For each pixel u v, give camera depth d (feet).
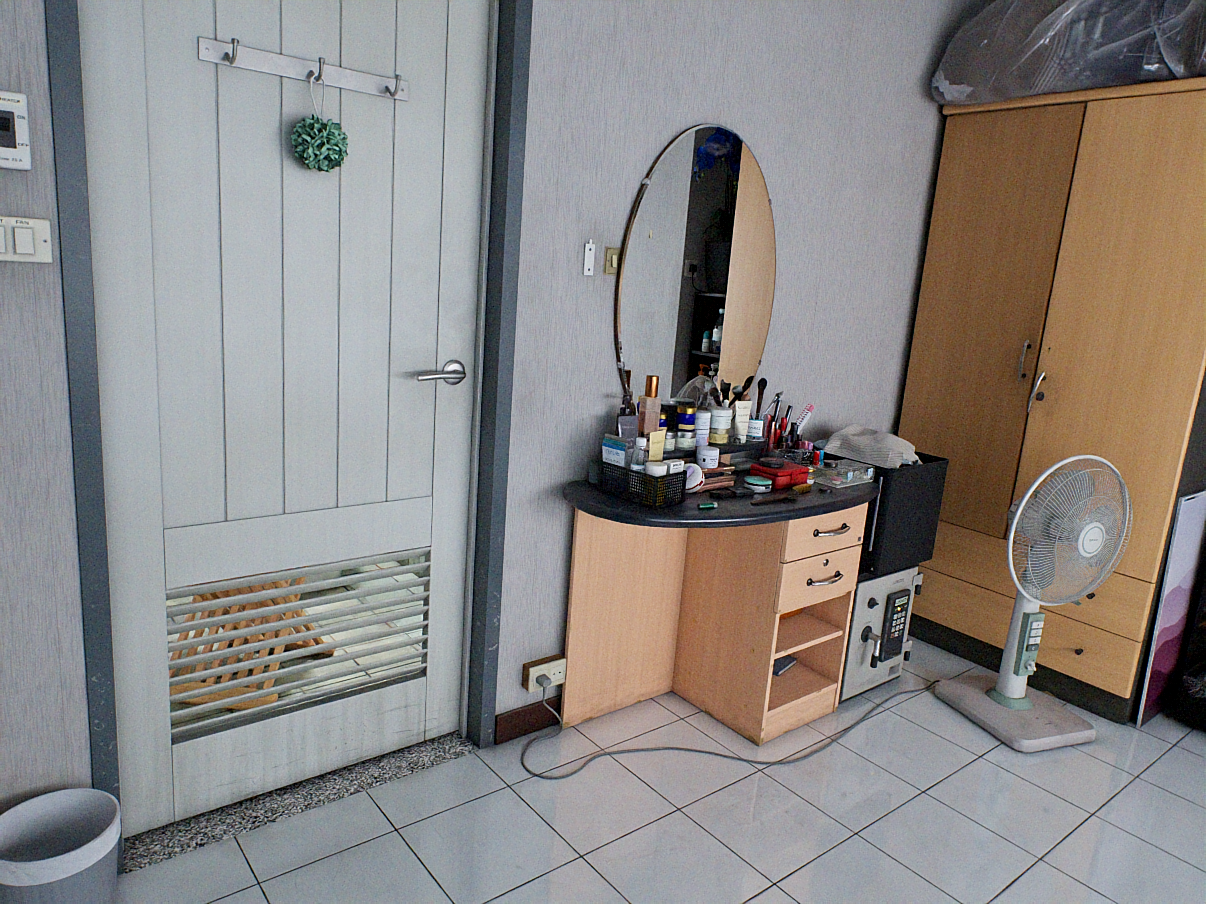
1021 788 7.321
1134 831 6.847
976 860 6.344
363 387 6.240
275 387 5.834
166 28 4.986
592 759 7.240
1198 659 8.993
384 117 5.911
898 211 9.482
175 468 5.538
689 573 8.189
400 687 6.993
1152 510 8.149
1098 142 8.276
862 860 6.245
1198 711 8.476
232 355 5.611
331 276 5.914
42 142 4.485
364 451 6.354
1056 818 6.936
